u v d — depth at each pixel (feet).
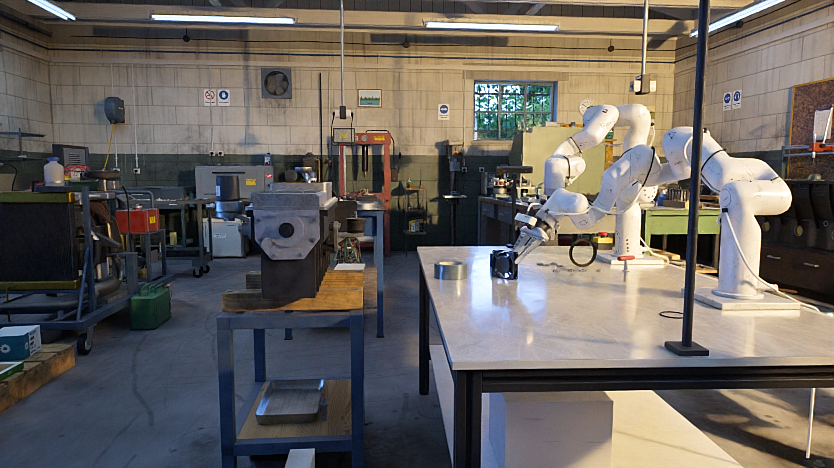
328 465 6.409
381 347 11.505
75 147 14.720
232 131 24.932
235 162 25.089
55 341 11.878
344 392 7.410
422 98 25.552
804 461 6.860
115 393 9.058
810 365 3.538
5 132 20.406
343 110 17.365
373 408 8.493
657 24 24.867
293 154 25.283
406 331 12.688
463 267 6.107
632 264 7.181
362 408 6.059
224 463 5.981
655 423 6.227
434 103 25.625
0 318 13.770
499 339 3.883
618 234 7.416
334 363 10.521
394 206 25.951
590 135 6.912
